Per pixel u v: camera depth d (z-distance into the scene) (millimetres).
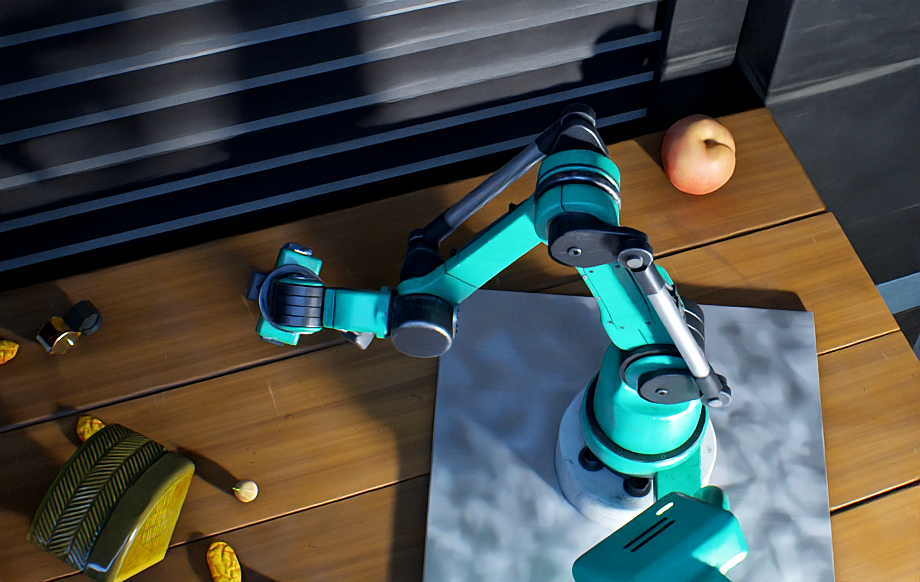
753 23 1800
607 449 1380
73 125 1543
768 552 1447
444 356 1531
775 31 1753
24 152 1557
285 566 1383
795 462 1511
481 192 1245
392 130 1763
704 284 1642
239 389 1488
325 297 1283
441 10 1656
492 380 1522
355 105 1695
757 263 1668
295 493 1429
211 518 1401
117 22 1462
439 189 1672
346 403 1496
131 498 1301
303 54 1619
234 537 1393
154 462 1340
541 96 1824
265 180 1744
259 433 1462
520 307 1579
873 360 1611
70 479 1304
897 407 1579
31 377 1462
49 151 1571
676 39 1791
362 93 1700
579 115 1176
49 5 1427
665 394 1303
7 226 1612
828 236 1703
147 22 1499
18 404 1442
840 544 1474
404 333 1276
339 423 1482
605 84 1850
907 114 1963
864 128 1947
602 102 1886
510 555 1410
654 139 1756
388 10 1608
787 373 1574
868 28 1790
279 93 1649
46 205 1625
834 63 1815
